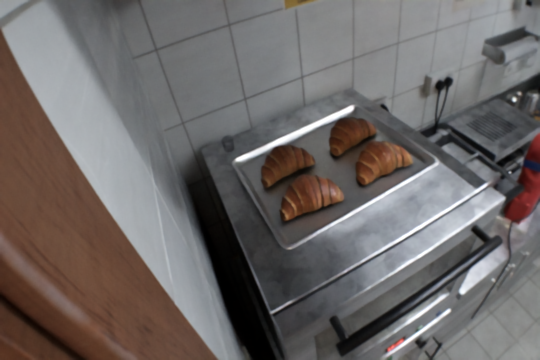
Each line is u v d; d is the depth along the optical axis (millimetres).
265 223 654
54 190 87
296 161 727
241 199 718
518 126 1134
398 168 704
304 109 961
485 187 631
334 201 641
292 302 522
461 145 1184
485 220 613
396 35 1013
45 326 71
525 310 1635
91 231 104
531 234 1002
